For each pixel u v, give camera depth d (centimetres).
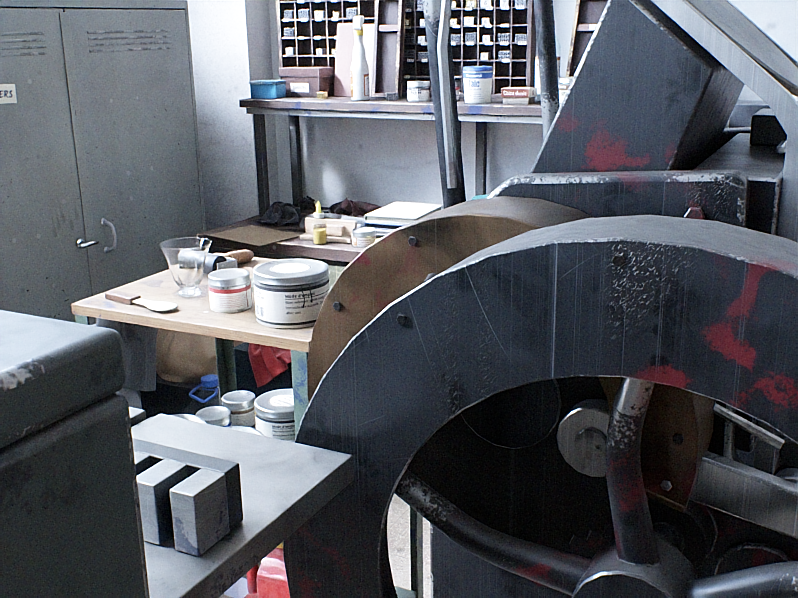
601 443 103.1
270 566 170.6
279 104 311.6
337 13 320.4
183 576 76.3
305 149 349.1
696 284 78.5
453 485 119.7
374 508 100.8
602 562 95.0
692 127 106.0
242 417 199.0
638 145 107.2
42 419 43.0
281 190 359.0
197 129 319.3
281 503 87.8
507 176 315.3
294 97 323.0
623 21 104.3
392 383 95.3
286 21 330.2
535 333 86.5
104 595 48.1
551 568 97.7
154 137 300.5
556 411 109.5
